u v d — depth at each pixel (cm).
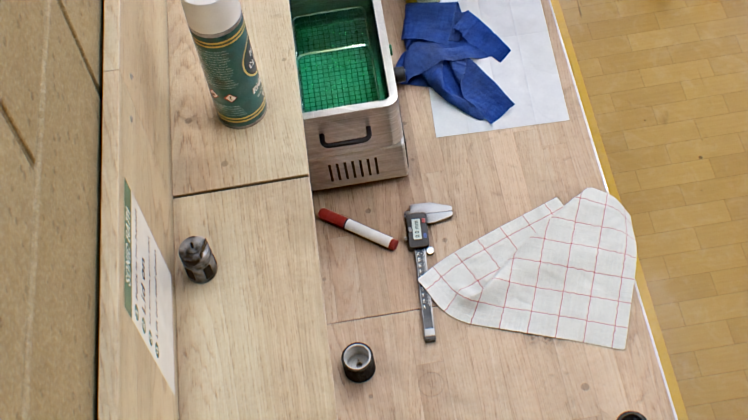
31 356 91.0
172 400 129.6
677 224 282.9
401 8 217.8
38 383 91.6
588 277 180.5
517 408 169.0
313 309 138.2
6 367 85.1
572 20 324.8
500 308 178.6
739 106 302.2
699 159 293.6
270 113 156.4
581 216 186.5
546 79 204.6
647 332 174.3
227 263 143.0
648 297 271.9
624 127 301.5
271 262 142.5
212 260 140.3
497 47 209.2
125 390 109.5
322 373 133.1
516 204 189.8
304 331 136.5
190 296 140.7
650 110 304.0
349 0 197.3
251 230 145.6
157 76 153.1
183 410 131.9
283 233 144.9
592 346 173.7
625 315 176.1
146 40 149.5
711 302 269.8
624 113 304.2
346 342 177.7
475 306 178.4
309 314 137.8
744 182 288.4
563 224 185.8
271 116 156.1
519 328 176.3
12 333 87.6
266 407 131.3
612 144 298.7
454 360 174.4
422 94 205.1
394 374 173.9
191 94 159.6
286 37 164.3
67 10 120.3
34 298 94.1
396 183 194.3
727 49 313.8
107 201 119.5
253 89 151.2
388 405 171.0
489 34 211.0
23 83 100.7
